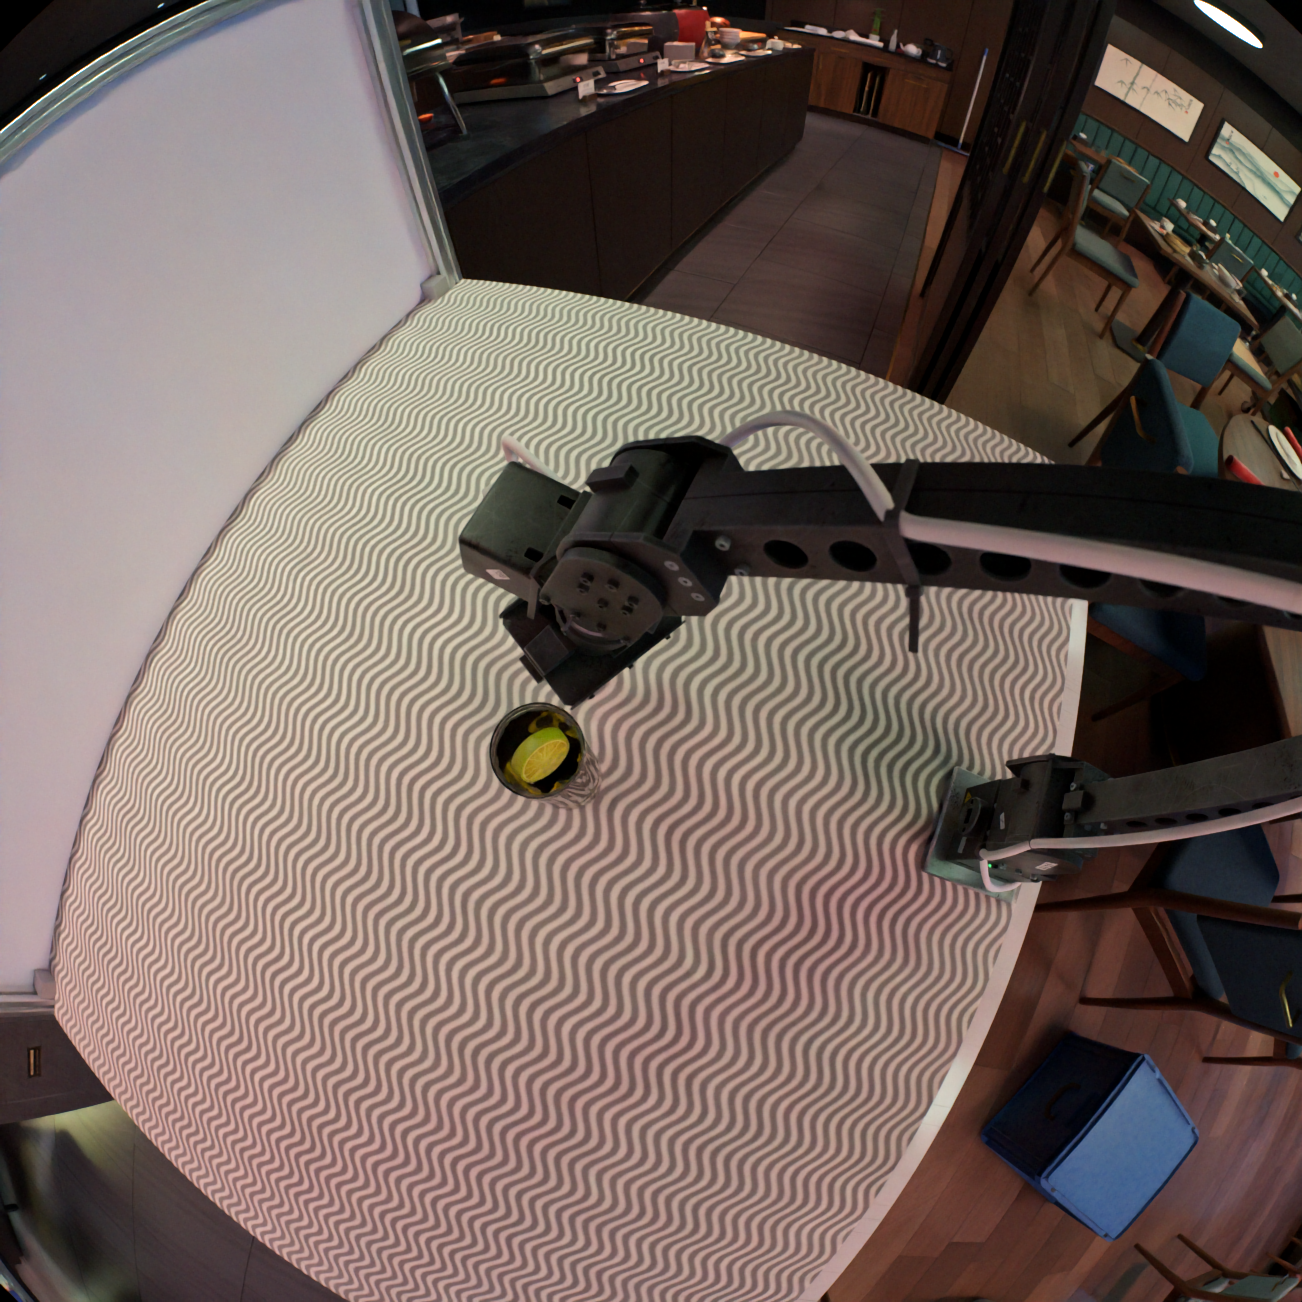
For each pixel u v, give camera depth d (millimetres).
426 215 682
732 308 1884
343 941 486
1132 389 781
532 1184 396
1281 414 1587
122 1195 634
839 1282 779
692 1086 442
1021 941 479
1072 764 348
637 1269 353
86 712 505
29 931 387
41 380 277
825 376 742
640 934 497
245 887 500
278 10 184
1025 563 161
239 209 404
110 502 456
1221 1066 852
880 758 552
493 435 703
